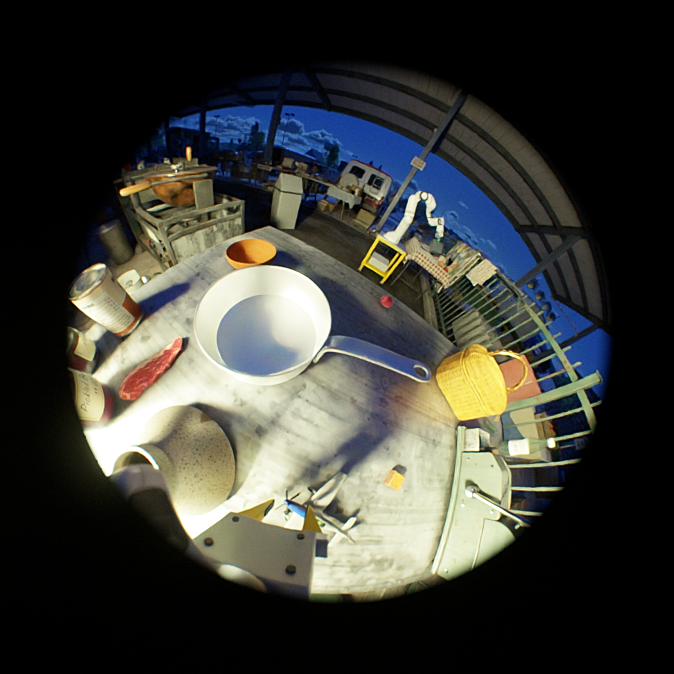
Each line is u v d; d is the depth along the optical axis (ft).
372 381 0.917
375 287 1.554
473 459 0.645
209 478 0.259
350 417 0.738
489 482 0.434
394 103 5.204
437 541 0.347
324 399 0.743
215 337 0.641
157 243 1.554
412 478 0.621
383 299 1.339
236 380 0.612
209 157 8.013
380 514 0.452
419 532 0.395
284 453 0.523
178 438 0.261
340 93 5.364
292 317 0.922
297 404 0.676
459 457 0.738
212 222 2.108
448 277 5.230
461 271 5.326
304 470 0.507
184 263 0.778
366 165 11.391
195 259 0.841
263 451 0.493
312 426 0.642
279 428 0.579
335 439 0.643
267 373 0.682
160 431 0.234
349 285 1.378
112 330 0.303
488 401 0.769
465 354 1.063
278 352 0.767
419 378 0.571
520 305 2.358
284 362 0.752
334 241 7.702
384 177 11.010
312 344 0.873
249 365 0.665
